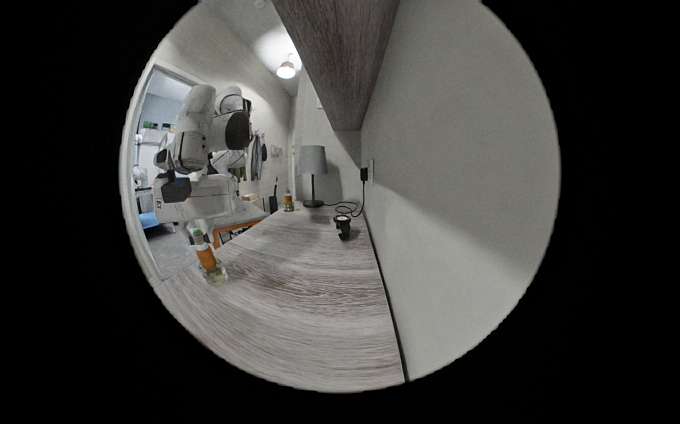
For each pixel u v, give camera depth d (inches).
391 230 8.87
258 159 77.91
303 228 17.30
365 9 3.47
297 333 3.01
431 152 4.31
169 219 3.06
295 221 19.60
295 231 16.20
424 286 3.32
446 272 2.48
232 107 12.36
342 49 7.42
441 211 3.56
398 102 7.11
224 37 24.71
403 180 7.24
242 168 61.89
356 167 33.44
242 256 8.95
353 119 24.75
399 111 7.17
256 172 76.78
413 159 5.92
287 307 4.85
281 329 3.02
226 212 6.53
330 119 24.68
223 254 8.14
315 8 3.39
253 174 75.40
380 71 9.79
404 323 3.25
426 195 4.68
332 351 2.02
